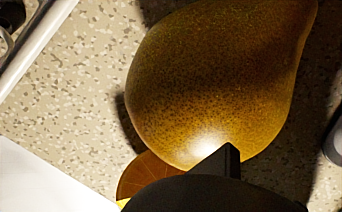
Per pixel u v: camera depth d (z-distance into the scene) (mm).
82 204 399
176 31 184
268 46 182
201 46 177
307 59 244
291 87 197
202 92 175
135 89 195
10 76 120
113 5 233
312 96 257
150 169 265
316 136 272
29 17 239
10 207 407
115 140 283
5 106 273
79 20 239
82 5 234
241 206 85
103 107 269
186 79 177
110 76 257
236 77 175
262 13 189
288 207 91
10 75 120
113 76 257
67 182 385
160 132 189
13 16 225
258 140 193
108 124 276
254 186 94
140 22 237
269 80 181
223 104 175
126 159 291
